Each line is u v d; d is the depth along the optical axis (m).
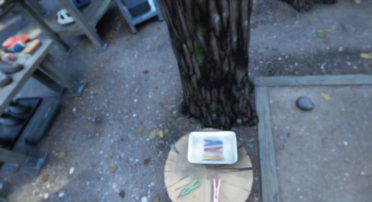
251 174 0.576
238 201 0.543
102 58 1.870
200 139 0.677
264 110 1.154
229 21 0.545
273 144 1.026
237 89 0.870
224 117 0.991
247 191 0.552
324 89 1.150
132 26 1.901
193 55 0.659
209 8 0.490
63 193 1.134
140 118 1.336
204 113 1.032
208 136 0.661
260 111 1.156
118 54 1.844
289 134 1.039
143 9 1.892
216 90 0.810
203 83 0.791
